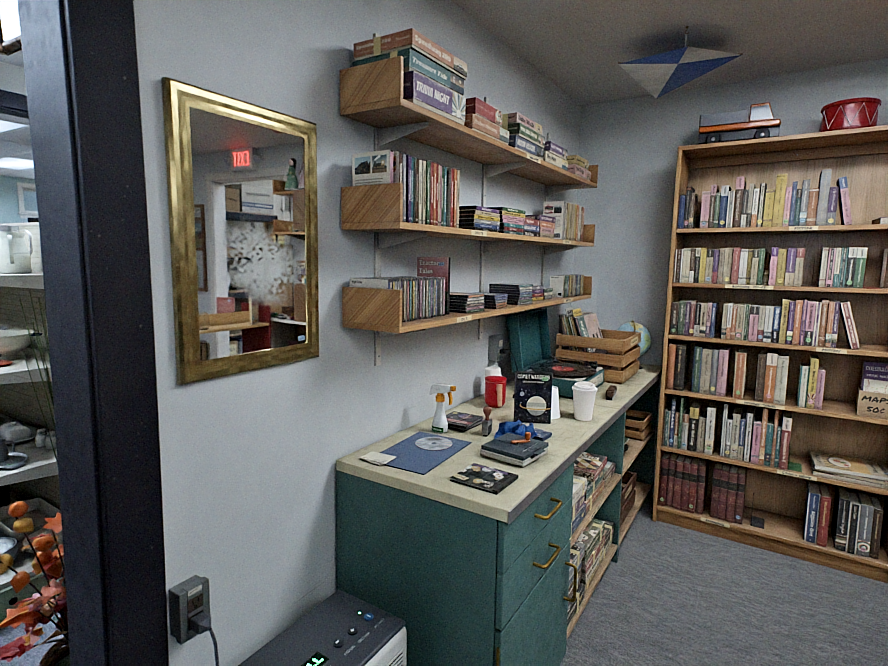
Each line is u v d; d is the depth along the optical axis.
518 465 1.510
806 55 2.369
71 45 0.904
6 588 1.999
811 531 2.497
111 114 0.960
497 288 2.193
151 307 1.047
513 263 2.513
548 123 2.736
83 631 1.092
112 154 0.966
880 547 2.478
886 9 1.950
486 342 2.340
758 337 2.527
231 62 1.175
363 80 1.394
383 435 1.754
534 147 2.073
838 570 2.441
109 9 0.946
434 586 1.393
